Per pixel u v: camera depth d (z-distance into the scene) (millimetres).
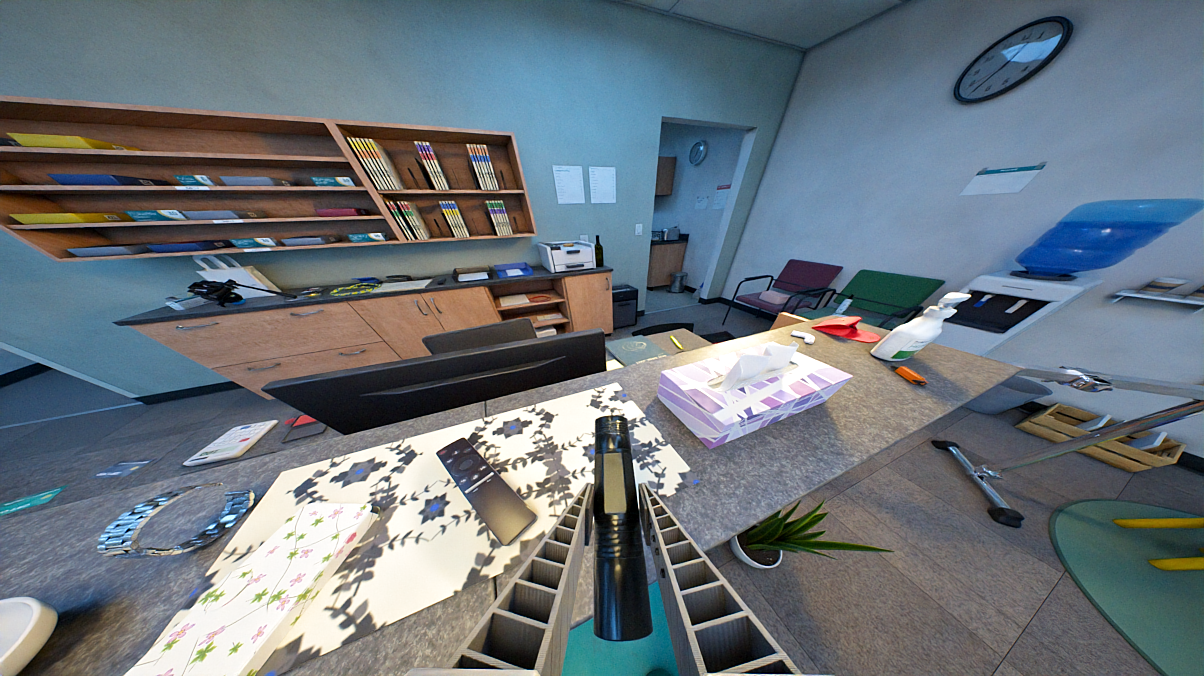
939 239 1558
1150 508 1012
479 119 1420
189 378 1738
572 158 1704
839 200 1913
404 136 1286
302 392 355
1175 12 909
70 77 951
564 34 1327
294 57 1091
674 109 1731
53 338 1380
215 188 1090
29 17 863
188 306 1299
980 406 1481
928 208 1554
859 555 903
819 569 871
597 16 1327
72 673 164
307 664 164
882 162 1655
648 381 427
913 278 1654
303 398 362
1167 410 719
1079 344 1280
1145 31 954
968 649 708
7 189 921
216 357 1394
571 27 1320
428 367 396
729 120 1909
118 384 1617
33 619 166
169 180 1171
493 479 254
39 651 166
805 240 2210
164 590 199
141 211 1095
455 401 442
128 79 993
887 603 793
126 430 1537
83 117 955
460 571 204
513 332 1073
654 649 715
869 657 700
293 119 1040
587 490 133
